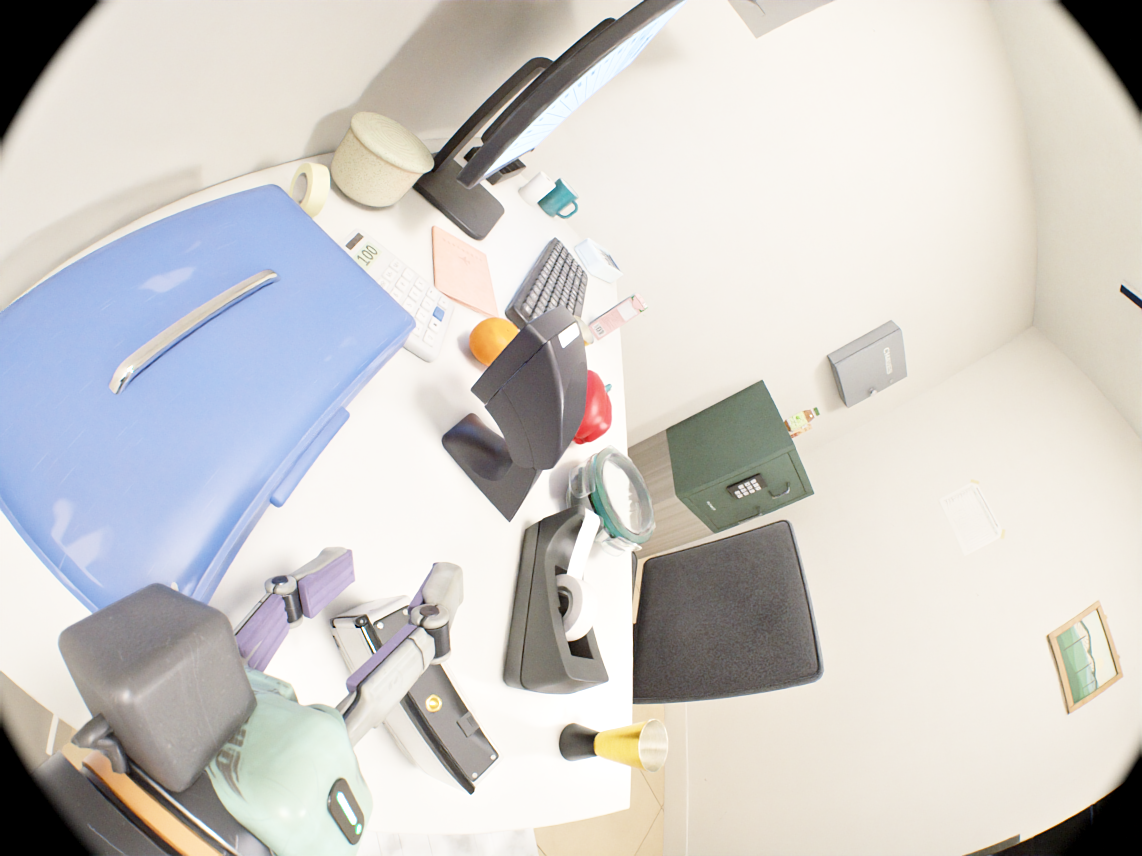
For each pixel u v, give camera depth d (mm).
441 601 106
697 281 1213
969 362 1243
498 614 272
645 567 985
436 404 322
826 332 1289
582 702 287
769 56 622
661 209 1042
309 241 174
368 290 203
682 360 1462
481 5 244
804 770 889
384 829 114
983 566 846
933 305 1094
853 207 914
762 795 913
